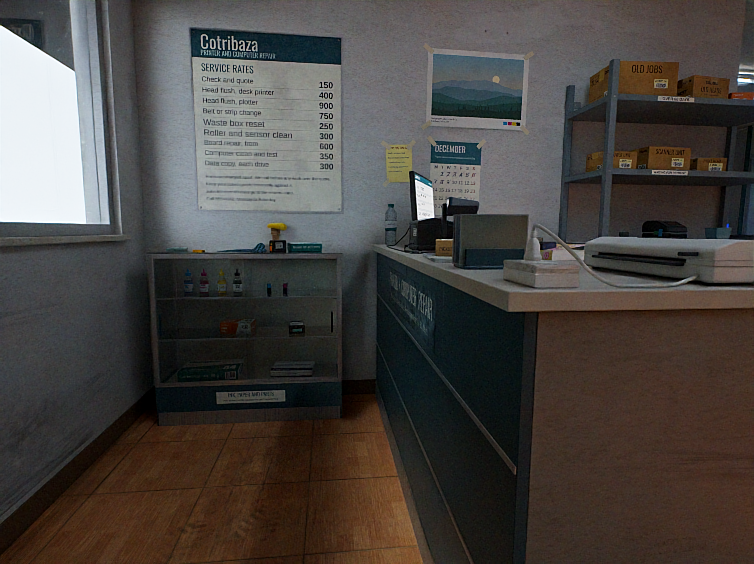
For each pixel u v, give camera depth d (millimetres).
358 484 1731
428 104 2523
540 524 681
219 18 2343
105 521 1501
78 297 1781
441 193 2594
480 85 2545
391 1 2436
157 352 2181
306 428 2213
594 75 2502
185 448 2003
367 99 2483
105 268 1999
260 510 1566
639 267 840
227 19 2348
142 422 2267
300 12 2387
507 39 2536
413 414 1477
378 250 2199
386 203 2566
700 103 2252
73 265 1748
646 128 2700
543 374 652
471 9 2492
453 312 997
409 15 2456
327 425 2249
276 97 2419
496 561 750
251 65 2384
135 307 2308
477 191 2617
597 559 701
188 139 2397
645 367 670
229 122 2405
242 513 1549
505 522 710
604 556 702
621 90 2314
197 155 2406
